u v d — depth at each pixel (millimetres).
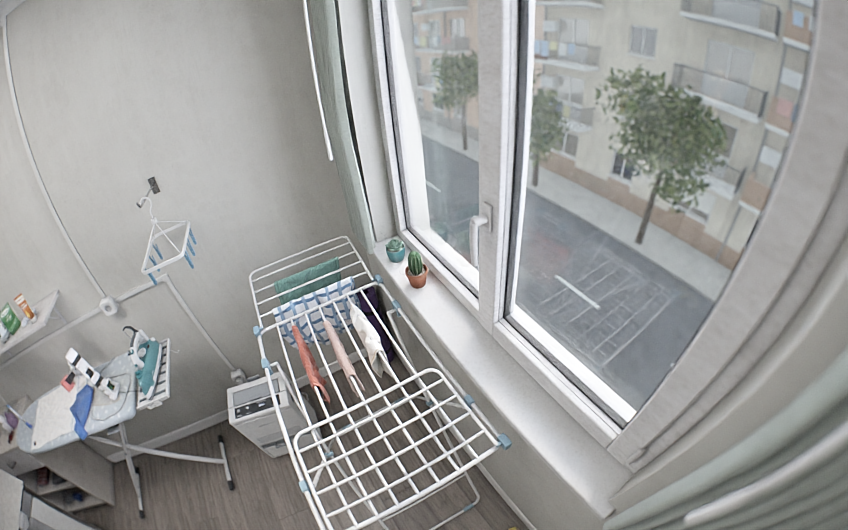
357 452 1604
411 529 1273
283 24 963
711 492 271
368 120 1138
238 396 1329
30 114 441
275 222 1362
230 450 1511
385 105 1093
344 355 1056
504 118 593
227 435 1587
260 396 1333
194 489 1253
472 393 1118
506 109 584
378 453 1606
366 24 939
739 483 227
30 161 507
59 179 644
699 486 282
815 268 241
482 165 697
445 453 783
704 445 342
